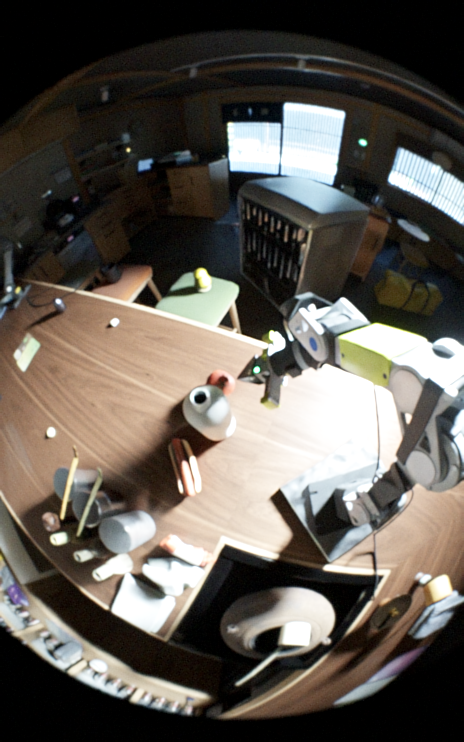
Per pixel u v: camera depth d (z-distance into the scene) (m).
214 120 1.779
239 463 0.450
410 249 1.741
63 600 0.427
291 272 1.349
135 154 1.709
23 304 0.741
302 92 0.966
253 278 1.865
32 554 0.409
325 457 0.444
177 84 0.705
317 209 0.915
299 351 0.354
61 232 1.270
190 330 0.597
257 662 0.178
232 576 0.441
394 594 0.257
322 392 0.514
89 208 1.399
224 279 2.005
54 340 0.611
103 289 1.089
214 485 0.430
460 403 0.135
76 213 1.342
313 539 0.369
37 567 0.363
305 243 1.088
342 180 2.277
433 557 0.286
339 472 0.419
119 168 1.687
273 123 1.656
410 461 0.152
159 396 0.517
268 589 0.326
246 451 0.461
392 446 0.447
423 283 1.545
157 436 0.476
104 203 1.509
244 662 0.179
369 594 0.273
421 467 0.138
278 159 2.343
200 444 0.469
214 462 0.452
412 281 1.686
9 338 0.645
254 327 1.751
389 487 0.203
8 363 0.582
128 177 1.735
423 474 0.135
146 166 1.906
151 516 0.395
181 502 0.413
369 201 2.121
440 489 0.124
